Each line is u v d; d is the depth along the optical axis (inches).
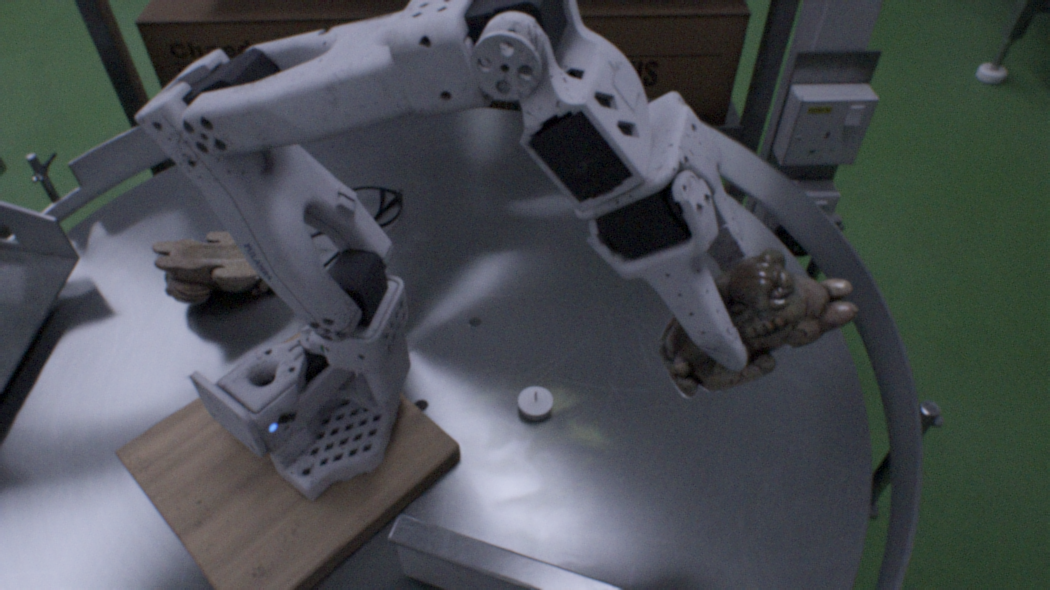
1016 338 51.69
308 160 14.43
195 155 12.51
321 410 18.03
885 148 68.14
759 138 36.54
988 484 43.67
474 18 9.93
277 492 17.24
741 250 13.00
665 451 18.70
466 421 19.39
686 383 13.25
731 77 35.39
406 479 17.45
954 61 79.53
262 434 15.68
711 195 11.50
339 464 17.04
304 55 12.44
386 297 16.09
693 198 10.62
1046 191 63.41
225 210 13.18
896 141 68.93
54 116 73.21
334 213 14.84
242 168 12.95
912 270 56.63
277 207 13.47
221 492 17.25
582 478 18.17
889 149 68.02
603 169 10.25
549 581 13.91
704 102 36.36
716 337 11.64
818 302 12.19
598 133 9.88
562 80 9.92
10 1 92.22
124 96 34.41
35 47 83.53
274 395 15.79
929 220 60.81
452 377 20.43
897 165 66.25
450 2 10.20
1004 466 44.52
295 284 13.76
